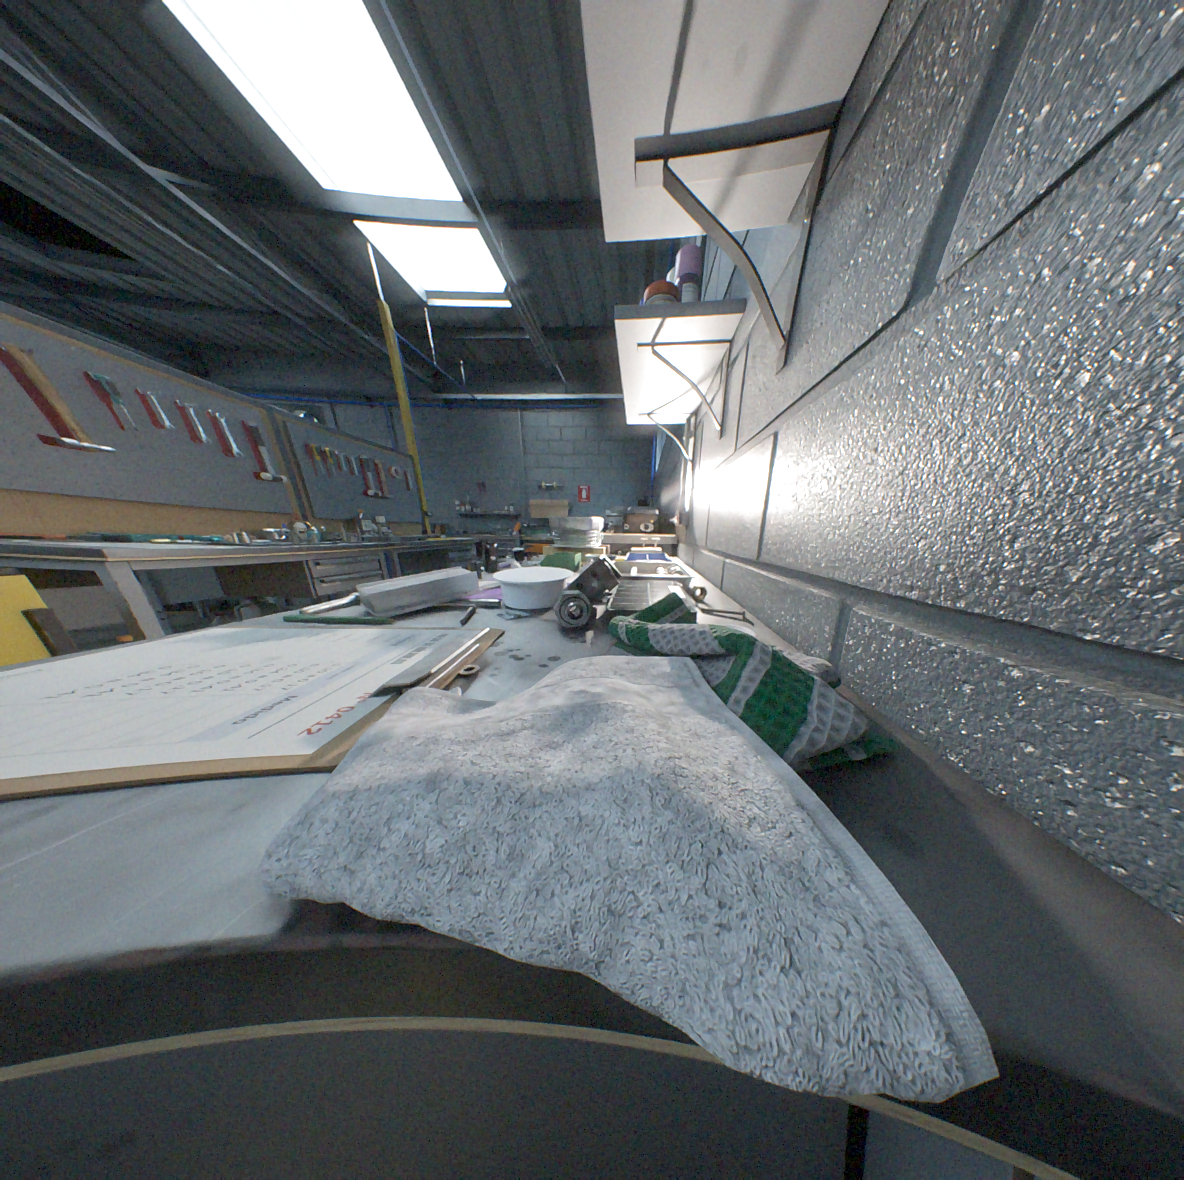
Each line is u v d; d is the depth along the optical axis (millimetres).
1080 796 143
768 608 434
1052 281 163
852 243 304
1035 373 162
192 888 121
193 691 242
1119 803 135
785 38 315
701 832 89
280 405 5048
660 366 777
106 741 194
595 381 4577
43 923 119
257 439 1990
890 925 79
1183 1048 97
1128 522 132
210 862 129
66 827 150
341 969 105
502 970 102
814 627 321
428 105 1802
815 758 170
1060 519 147
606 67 323
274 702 224
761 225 446
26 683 262
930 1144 152
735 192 409
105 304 4387
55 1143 230
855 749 176
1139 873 133
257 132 2359
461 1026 112
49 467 1478
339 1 1937
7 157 2952
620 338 670
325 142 2434
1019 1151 98
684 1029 79
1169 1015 102
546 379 4617
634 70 324
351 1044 209
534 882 89
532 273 3043
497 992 104
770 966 73
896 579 223
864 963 75
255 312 3996
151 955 107
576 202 2449
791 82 336
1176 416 127
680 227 444
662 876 84
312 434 2320
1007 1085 93
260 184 2604
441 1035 204
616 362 4477
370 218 2597
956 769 175
